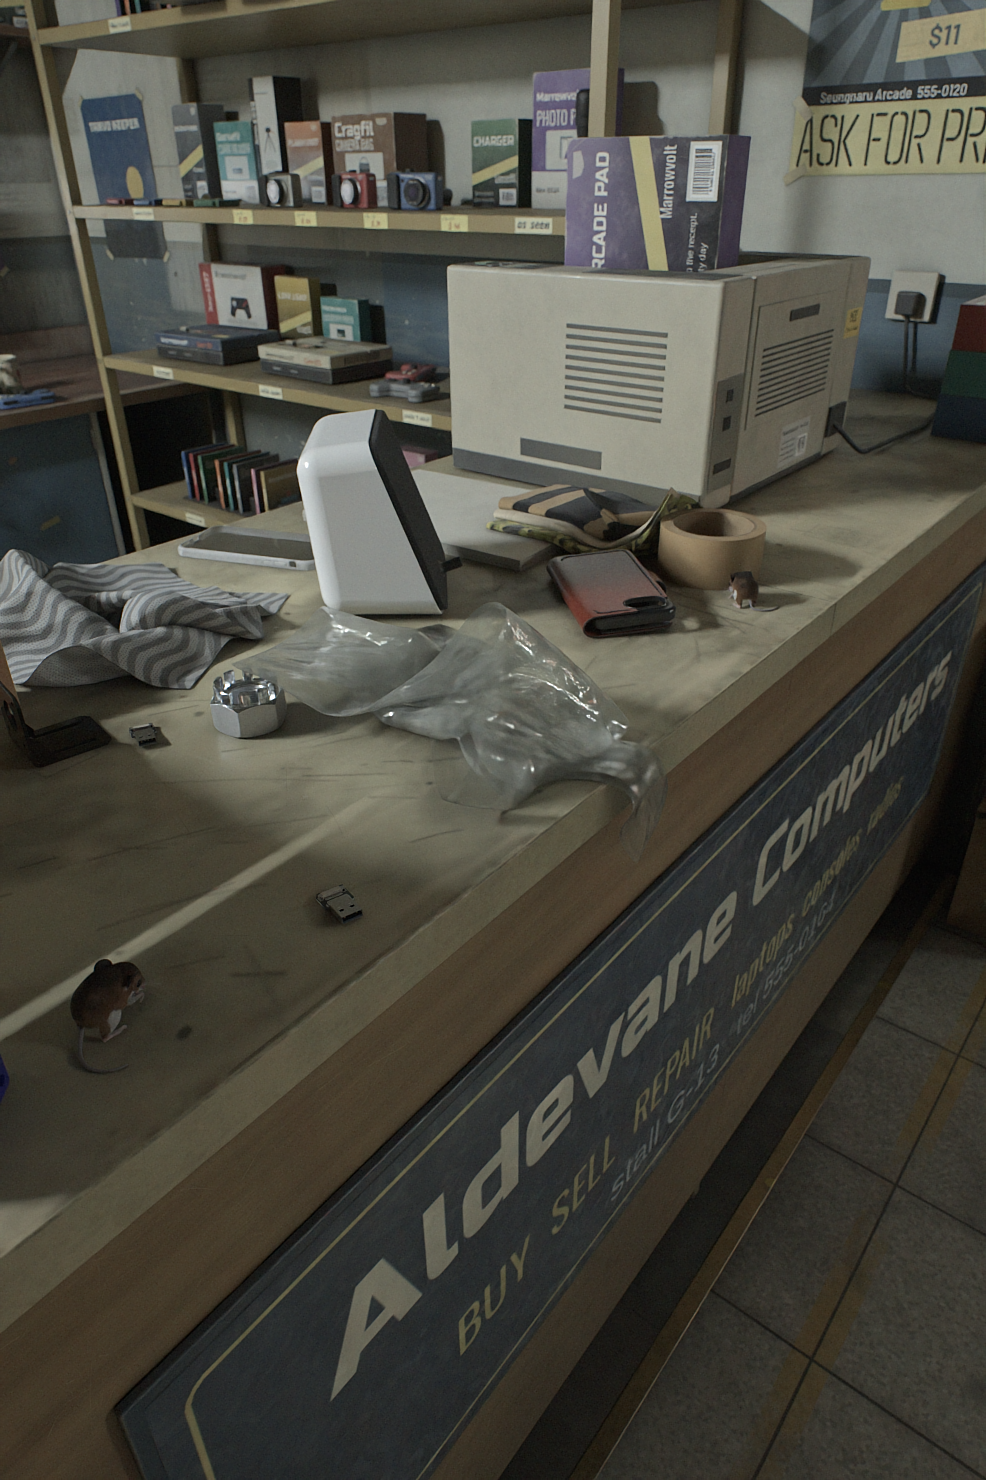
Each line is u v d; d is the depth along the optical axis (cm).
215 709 66.7
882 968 175.7
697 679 74.3
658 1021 91.5
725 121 167.2
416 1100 61.2
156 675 74.0
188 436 306.8
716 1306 123.4
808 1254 129.3
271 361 219.6
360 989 47.2
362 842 56.4
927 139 152.4
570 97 174.3
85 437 259.6
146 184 271.1
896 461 129.8
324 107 222.8
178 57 237.6
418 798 60.3
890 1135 145.2
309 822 58.1
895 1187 137.8
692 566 89.6
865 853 142.7
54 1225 36.2
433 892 52.4
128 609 77.7
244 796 60.6
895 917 187.7
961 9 143.4
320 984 46.5
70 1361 43.6
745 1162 141.4
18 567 79.9
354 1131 56.5
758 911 106.9
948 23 145.0
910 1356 118.1
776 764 97.4
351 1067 54.1
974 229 153.5
